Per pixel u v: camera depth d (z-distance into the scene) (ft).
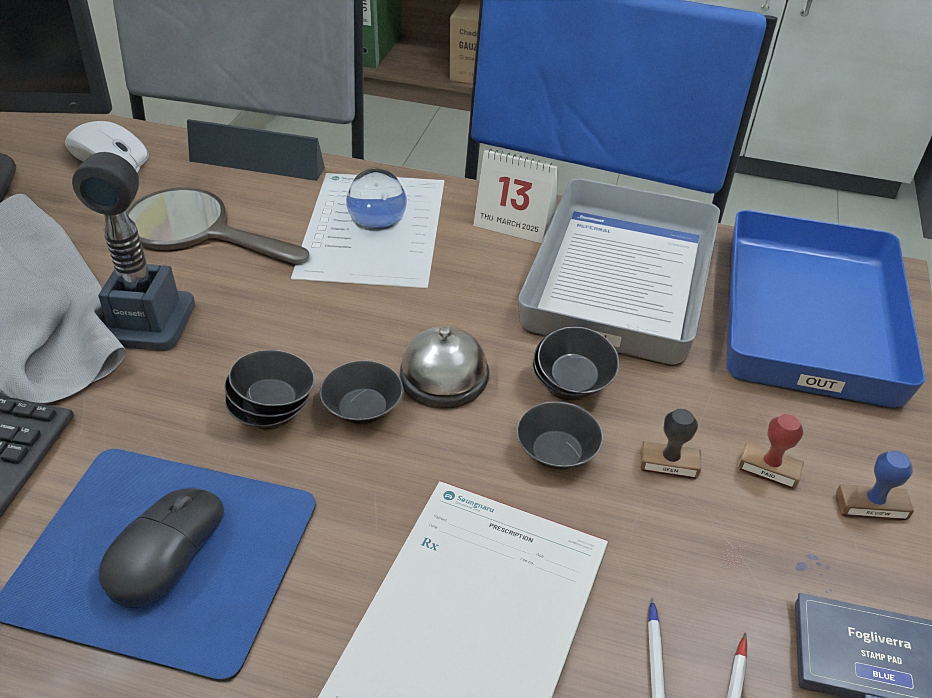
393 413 2.655
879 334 2.957
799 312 3.029
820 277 3.173
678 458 2.482
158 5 4.721
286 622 2.149
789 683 2.067
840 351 2.891
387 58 9.175
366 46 8.860
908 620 2.136
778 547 2.341
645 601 2.214
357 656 2.062
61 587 2.189
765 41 4.074
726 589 2.245
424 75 8.918
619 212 3.410
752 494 2.466
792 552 2.330
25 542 2.296
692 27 4.073
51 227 3.184
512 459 2.537
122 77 6.407
